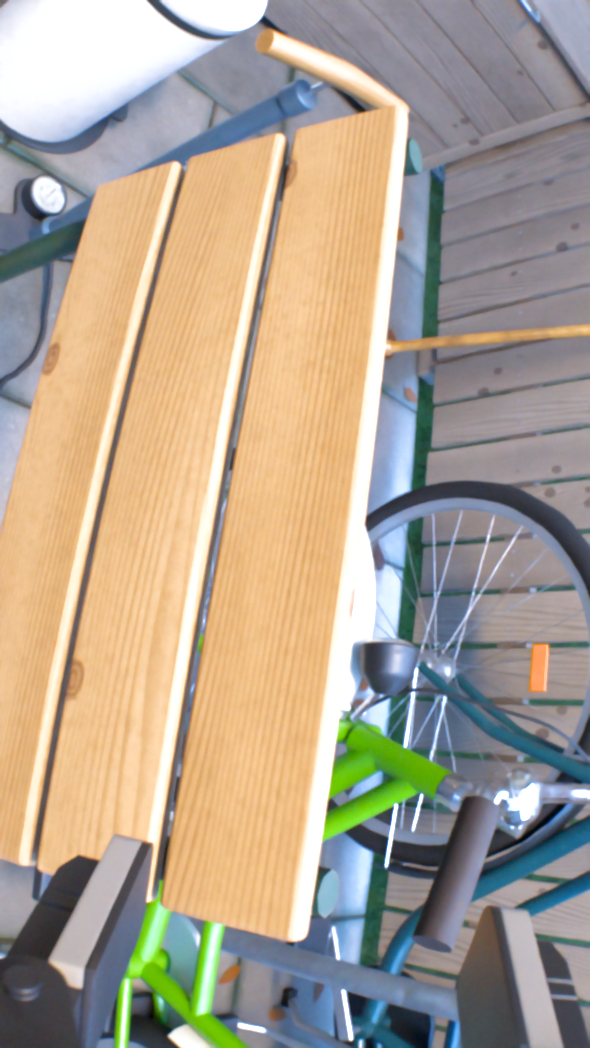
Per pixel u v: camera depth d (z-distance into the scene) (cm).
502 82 180.8
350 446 38.0
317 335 41.1
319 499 37.9
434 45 173.1
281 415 40.5
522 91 182.4
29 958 10.1
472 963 13.3
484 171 210.3
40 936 11.2
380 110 44.4
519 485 181.3
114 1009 100.3
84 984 10.3
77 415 47.4
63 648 42.6
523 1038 10.1
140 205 51.5
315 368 40.4
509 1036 10.4
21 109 119.0
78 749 39.8
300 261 43.3
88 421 46.8
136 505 43.0
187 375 44.3
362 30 171.9
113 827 37.4
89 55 106.7
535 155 200.2
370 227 41.8
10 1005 9.2
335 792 92.2
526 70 175.5
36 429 48.9
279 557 37.9
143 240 50.0
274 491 39.2
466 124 197.4
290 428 40.0
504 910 13.1
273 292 43.5
